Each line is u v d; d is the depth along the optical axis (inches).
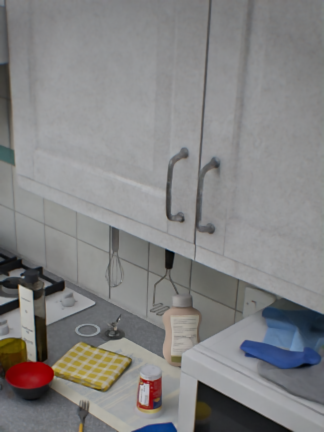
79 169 64.63
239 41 48.86
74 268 90.93
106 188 63.01
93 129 61.69
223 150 52.87
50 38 61.57
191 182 56.04
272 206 51.61
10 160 92.56
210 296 76.29
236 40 49.00
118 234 79.83
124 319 84.45
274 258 52.99
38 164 68.45
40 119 66.35
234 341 60.22
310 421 51.68
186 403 60.40
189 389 59.54
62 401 70.71
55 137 65.48
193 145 54.66
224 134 52.33
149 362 76.84
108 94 59.07
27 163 69.56
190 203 56.84
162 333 81.99
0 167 94.60
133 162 59.72
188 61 52.35
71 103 62.50
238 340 60.37
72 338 80.63
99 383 72.22
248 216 53.66
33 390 68.79
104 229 84.42
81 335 81.02
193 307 78.60
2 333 80.11
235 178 53.31
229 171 53.14
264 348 57.88
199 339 75.56
